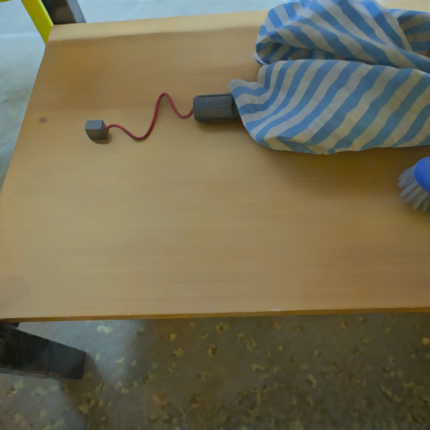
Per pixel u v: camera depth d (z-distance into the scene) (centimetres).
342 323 49.3
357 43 36.6
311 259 32.8
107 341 50.6
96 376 48.6
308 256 33.0
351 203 35.1
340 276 31.9
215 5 83.1
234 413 45.5
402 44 40.4
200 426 45.1
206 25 48.7
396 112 34.4
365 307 30.6
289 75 38.1
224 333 50.0
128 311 31.8
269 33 40.9
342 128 34.3
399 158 37.0
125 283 33.0
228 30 47.9
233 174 37.6
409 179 33.7
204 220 35.4
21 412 47.3
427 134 35.1
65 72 46.5
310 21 40.7
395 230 33.5
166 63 45.9
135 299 32.3
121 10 84.7
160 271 33.3
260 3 82.2
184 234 34.8
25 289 33.4
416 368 46.4
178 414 45.9
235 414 45.4
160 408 46.3
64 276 33.8
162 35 48.4
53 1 48.4
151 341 50.2
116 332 51.1
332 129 34.3
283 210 35.3
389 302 30.6
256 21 48.4
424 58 35.4
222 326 50.2
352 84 34.7
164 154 39.4
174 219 35.7
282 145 37.3
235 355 48.6
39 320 33.0
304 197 35.8
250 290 31.9
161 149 39.7
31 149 41.0
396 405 44.7
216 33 47.8
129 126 41.6
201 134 40.3
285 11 44.0
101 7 85.7
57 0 48.3
